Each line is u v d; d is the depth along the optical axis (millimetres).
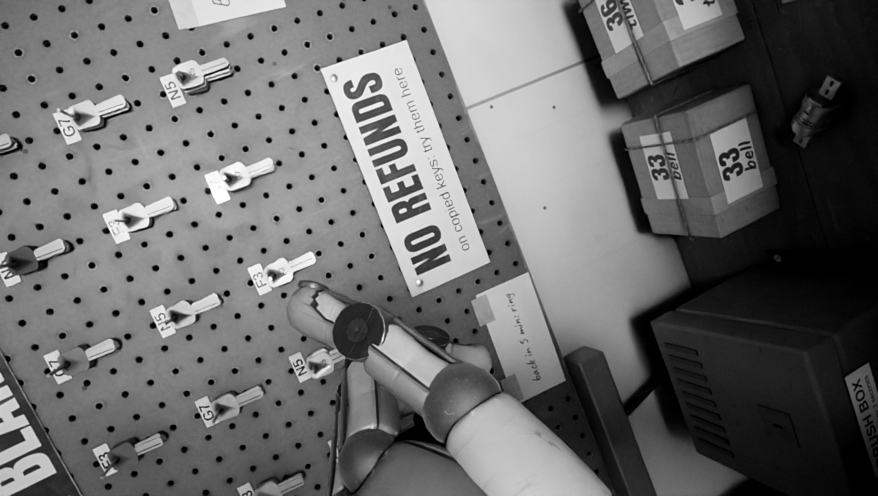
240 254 596
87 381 567
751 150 561
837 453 448
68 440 561
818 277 544
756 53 537
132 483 577
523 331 680
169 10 571
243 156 593
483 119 680
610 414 687
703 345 541
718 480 786
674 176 585
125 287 569
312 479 623
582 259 720
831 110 473
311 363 584
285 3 599
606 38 593
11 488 547
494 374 673
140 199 570
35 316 550
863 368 449
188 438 589
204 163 584
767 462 526
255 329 602
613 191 728
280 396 611
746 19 532
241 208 594
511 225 672
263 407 607
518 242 675
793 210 570
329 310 173
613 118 725
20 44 539
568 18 704
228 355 596
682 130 550
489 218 665
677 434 766
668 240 752
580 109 713
